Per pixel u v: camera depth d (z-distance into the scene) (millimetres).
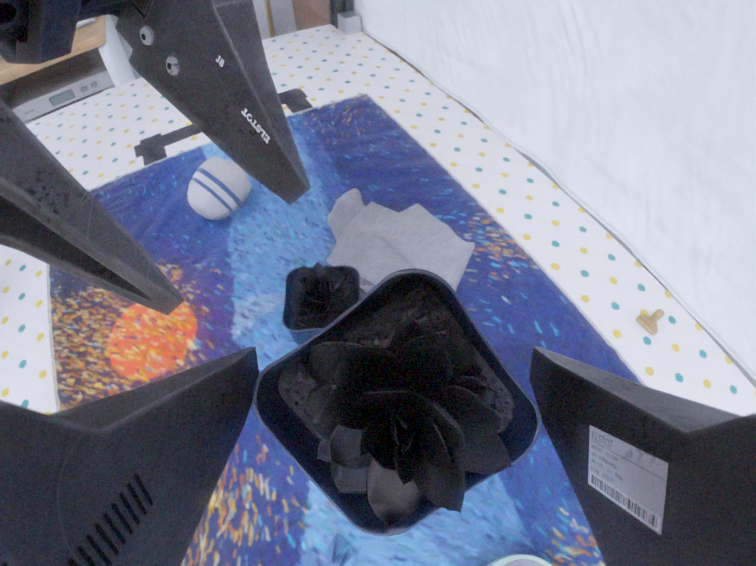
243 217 468
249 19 101
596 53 381
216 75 103
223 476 306
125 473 59
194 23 97
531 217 478
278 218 467
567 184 500
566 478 310
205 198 424
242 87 101
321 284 325
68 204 63
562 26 397
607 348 378
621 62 357
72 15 77
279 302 402
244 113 105
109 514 54
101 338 373
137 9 103
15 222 73
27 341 367
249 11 101
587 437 79
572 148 469
